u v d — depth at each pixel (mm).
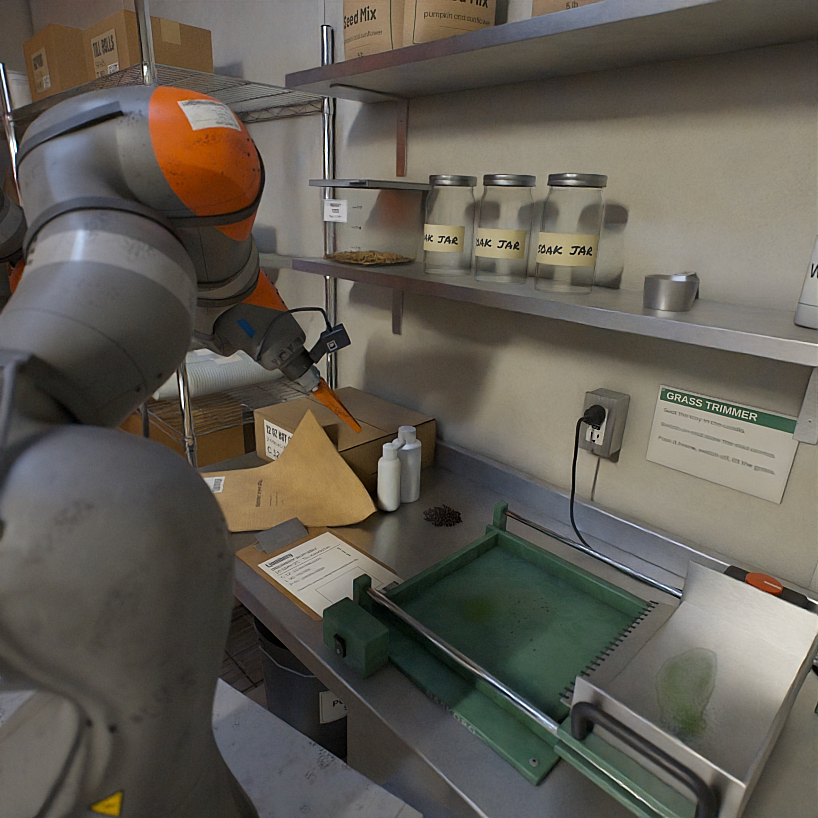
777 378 820
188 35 1432
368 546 1019
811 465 813
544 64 879
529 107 1006
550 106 978
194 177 554
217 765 481
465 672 722
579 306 782
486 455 1263
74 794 365
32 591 304
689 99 823
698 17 643
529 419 1156
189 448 1339
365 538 1042
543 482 1147
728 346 657
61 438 354
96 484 332
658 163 873
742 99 777
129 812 381
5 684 325
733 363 858
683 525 970
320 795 595
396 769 689
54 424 397
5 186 2718
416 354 1354
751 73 764
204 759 444
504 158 1065
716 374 879
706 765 494
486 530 1026
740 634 737
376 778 730
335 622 752
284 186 1592
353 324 1503
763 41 724
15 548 304
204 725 425
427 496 1199
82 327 410
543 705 692
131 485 343
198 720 406
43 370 385
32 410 383
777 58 740
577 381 1057
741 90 776
